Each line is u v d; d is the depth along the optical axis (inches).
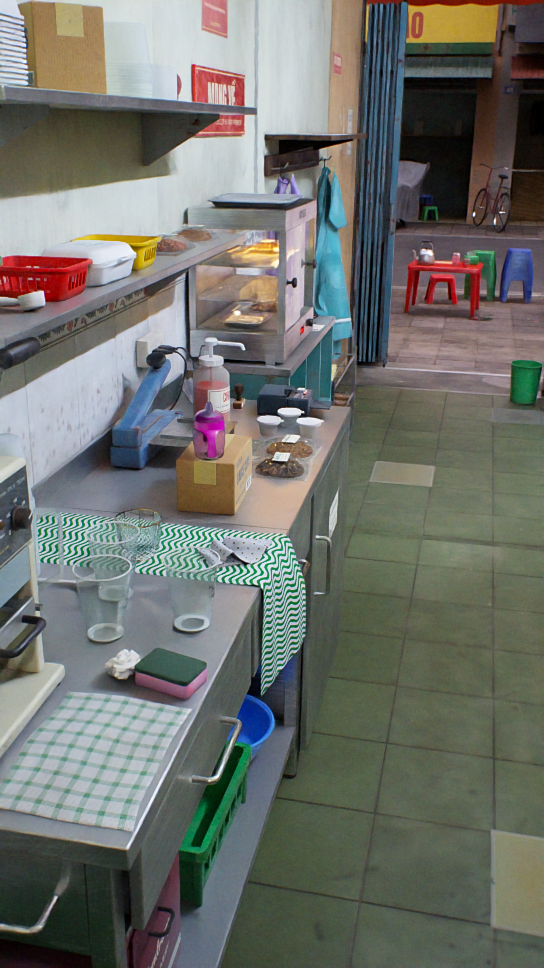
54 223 78.35
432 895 85.03
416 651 124.41
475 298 358.11
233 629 62.06
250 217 109.72
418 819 94.32
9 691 53.03
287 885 85.87
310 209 123.44
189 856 72.46
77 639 60.58
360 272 268.21
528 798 97.51
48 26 61.87
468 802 96.77
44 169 75.76
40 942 46.78
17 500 49.99
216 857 78.74
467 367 272.39
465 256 349.61
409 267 345.58
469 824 93.74
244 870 78.51
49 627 61.96
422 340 306.24
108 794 46.62
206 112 84.24
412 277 346.80
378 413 227.39
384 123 256.68
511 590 141.26
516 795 97.91
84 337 86.43
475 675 119.18
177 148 107.43
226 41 122.93
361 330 268.65
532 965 78.16
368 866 88.22
